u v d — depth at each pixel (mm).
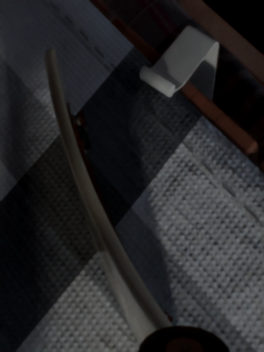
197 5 1309
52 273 200
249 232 196
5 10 257
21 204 214
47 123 227
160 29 630
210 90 257
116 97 228
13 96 236
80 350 188
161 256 197
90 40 242
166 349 82
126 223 204
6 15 255
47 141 224
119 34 241
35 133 226
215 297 188
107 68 235
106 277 194
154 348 83
